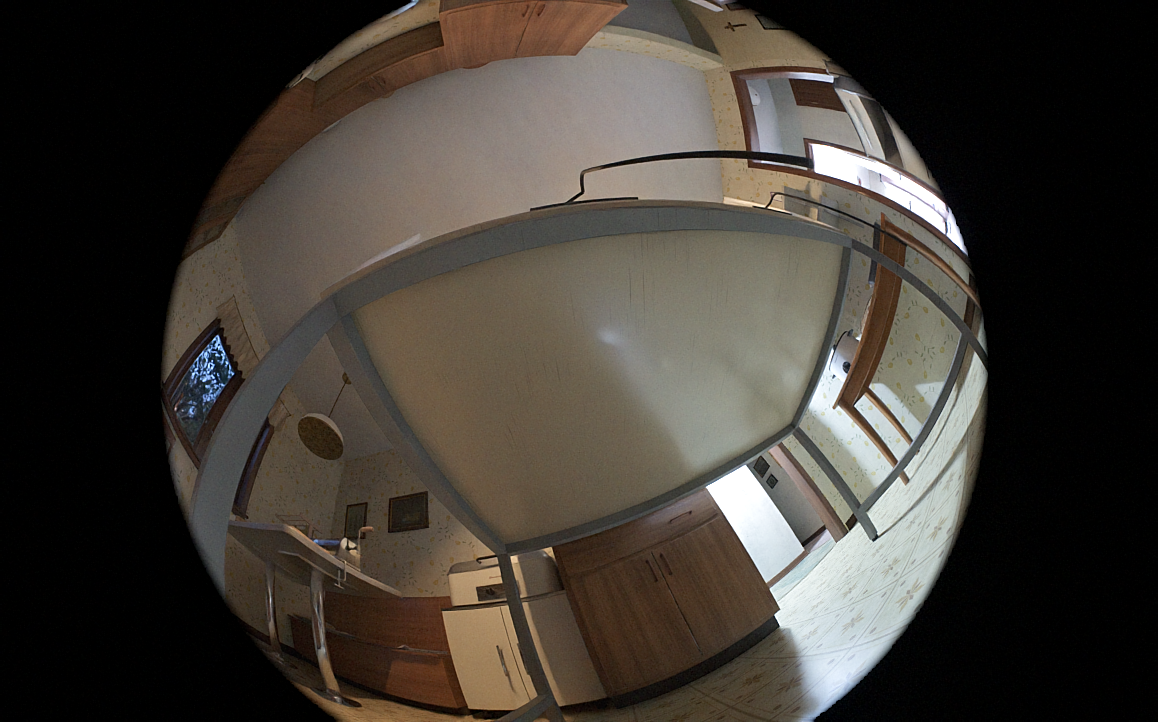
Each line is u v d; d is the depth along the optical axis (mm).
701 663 578
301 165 712
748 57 497
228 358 822
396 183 1238
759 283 549
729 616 675
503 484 683
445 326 418
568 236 358
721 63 757
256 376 126
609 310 490
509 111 1166
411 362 432
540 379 532
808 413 1750
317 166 818
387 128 928
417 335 410
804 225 433
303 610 675
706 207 402
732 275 516
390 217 1368
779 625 582
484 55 587
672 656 603
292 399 1660
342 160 915
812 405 1692
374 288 308
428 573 1462
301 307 1387
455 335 433
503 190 1536
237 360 845
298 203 908
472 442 573
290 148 400
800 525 2925
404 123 961
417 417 497
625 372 583
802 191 1093
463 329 432
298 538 457
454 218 1548
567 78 1057
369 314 359
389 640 897
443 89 880
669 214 370
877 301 671
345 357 343
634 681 541
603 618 795
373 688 362
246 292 948
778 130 1423
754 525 2330
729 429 876
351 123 737
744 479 2808
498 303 426
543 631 836
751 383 764
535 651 576
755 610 652
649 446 766
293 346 194
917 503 270
